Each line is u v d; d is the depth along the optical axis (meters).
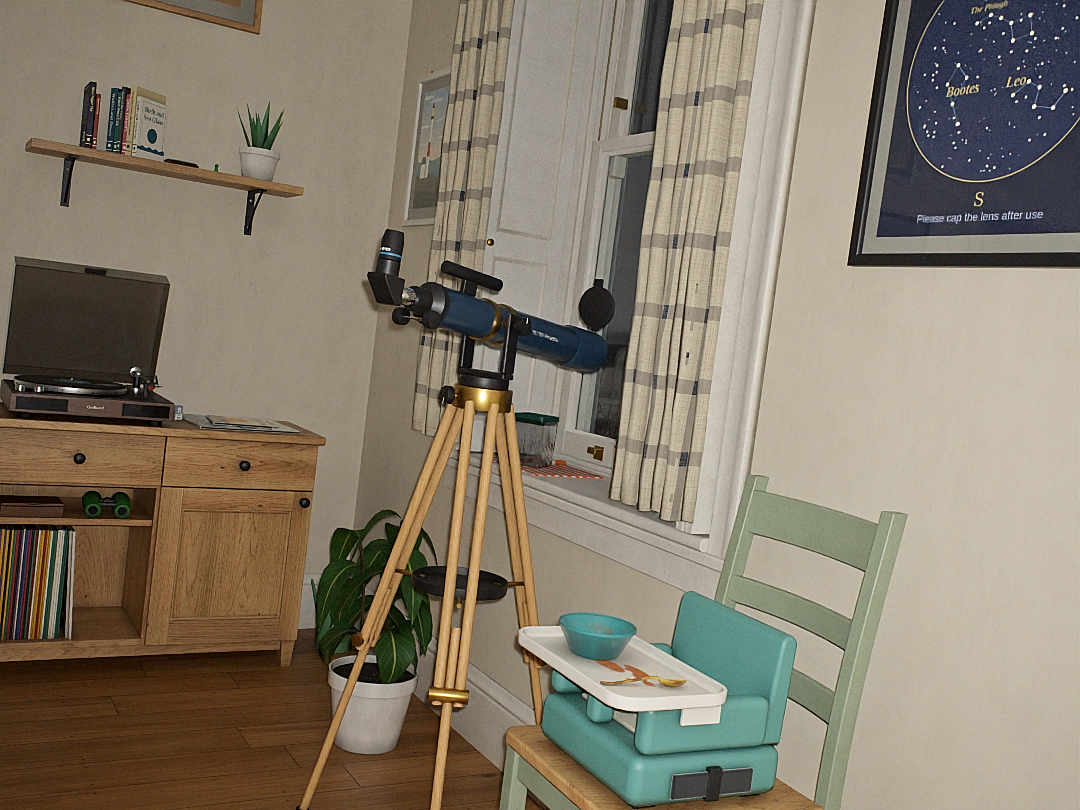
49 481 3.048
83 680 3.147
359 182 3.829
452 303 2.088
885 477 1.852
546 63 3.167
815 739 1.946
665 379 2.185
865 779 1.843
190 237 3.571
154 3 3.418
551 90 3.185
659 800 1.628
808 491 2.004
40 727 2.791
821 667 1.945
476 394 2.202
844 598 1.911
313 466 3.417
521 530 2.323
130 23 3.411
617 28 3.288
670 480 2.122
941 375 1.768
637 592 2.436
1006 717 1.624
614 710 1.776
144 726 2.872
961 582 1.707
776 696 1.722
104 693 3.067
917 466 1.796
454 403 2.234
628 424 2.287
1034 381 1.624
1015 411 1.648
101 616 3.405
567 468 3.071
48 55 3.311
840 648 1.910
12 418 2.977
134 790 2.506
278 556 3.404
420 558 2.819
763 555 2.094
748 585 2.006
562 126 3.213
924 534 1.774
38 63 3.301
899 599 1.808
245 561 3.354
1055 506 1.580
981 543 1.681
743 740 1.688
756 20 2.019
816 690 1.815
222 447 3.271
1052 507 1.584
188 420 3.361
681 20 2.235
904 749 1.778
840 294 1.973
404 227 3.761
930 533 1.764
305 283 3.776
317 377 3.836
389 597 2.380
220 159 3.589
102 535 3.483
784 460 2.064
